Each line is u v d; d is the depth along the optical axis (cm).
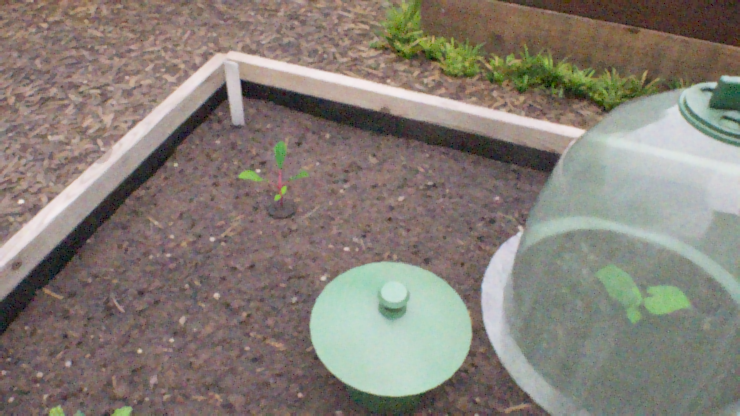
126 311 60.2
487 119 77.8
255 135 82.1
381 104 82.1
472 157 81.2
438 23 200.3
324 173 77.5
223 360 56.7
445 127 80.6
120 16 221.0
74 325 58.9
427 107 79.8
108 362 56.1
